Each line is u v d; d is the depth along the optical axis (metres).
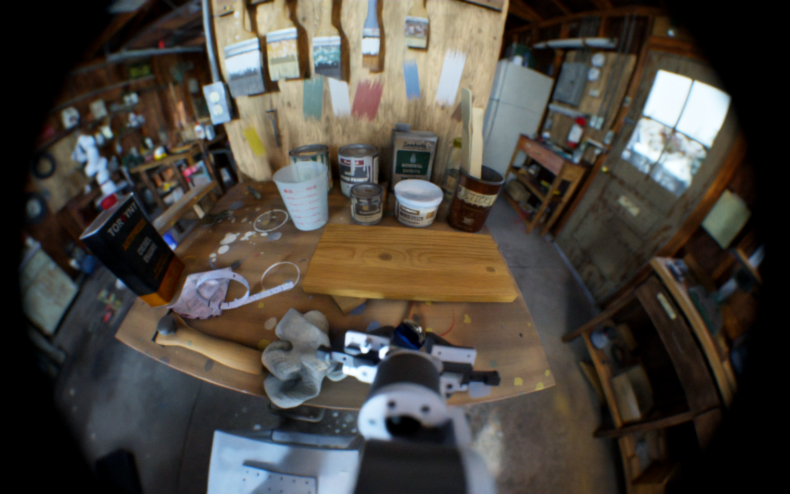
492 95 1.713
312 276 0.262
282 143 0.509
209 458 0.477
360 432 0.721
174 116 2.054
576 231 1.509
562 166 1.345
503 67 1.431
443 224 0.465
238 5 0.191
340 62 0.339
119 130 1.088
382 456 0.054
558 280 1.456
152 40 0.723
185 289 0.271
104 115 0.760
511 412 0.781
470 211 0.401
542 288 1.387
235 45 0.258
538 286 1.400
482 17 0.274
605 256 1.179
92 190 0.835
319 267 0.274
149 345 0.188
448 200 0.552
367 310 0.294
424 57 0.361
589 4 0.596
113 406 0.388
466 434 0.078
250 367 0.195
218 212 0.452
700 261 0.421
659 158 0.628
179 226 1.500
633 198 0.897
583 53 0.944
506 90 1.602
